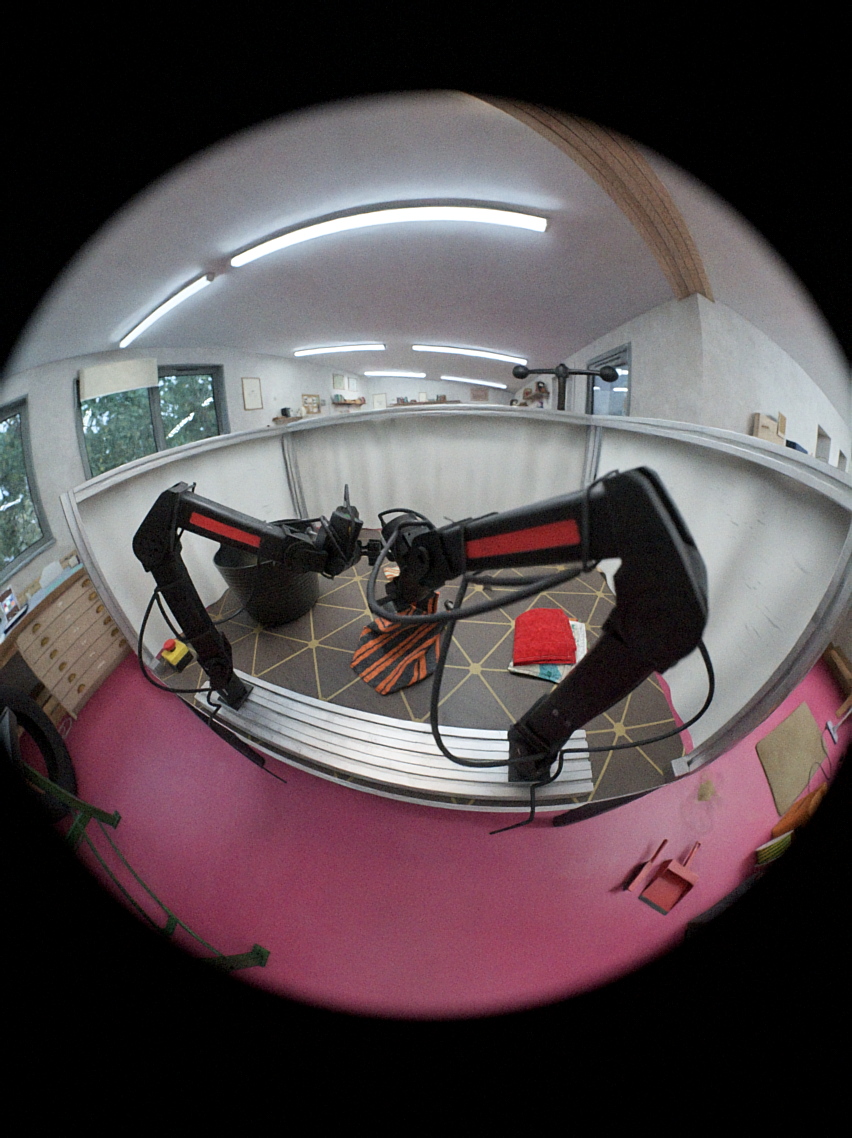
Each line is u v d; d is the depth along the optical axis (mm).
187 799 550
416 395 7822
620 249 450
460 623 697
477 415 957
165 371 1796
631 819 515
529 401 4952
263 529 355
